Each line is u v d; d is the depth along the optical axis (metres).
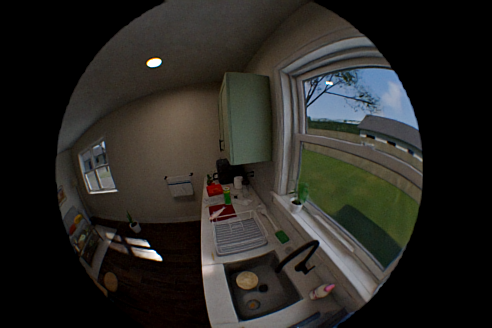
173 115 1.386
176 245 1.427
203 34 0.361
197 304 0.568
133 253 0.982
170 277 0.856
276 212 0.872
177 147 1.564
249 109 0.706
